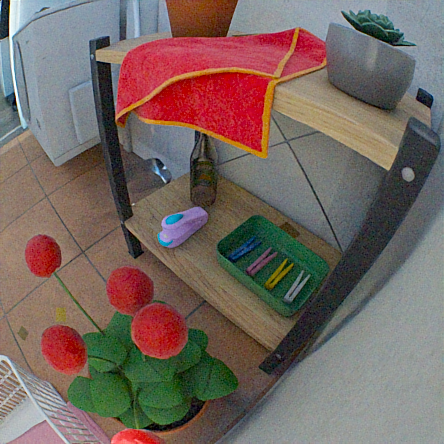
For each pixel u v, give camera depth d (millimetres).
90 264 660
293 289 484
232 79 193
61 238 705
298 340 348
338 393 126
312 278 516
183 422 319
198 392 289
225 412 447
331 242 589
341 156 461
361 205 484
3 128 1249
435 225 144
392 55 138
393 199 159
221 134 234
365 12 142
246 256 543
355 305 309
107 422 393
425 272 121
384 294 196
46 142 641
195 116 247
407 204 152
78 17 430
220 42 262
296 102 174
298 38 279
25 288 575
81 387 254
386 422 53
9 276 587
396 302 147
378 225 179
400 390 63
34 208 776
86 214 776
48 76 489
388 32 132
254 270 508
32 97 571
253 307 472
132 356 268
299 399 201
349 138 162
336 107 165
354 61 161
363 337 171
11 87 1585
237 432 319
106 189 856
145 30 533
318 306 279
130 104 282
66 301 577
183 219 532
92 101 627
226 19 293
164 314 184
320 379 196
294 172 560
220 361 323
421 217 204
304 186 562
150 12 499
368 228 187
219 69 190
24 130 1184
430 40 204
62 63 498
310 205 578
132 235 631
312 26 339
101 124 410
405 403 53
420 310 98
